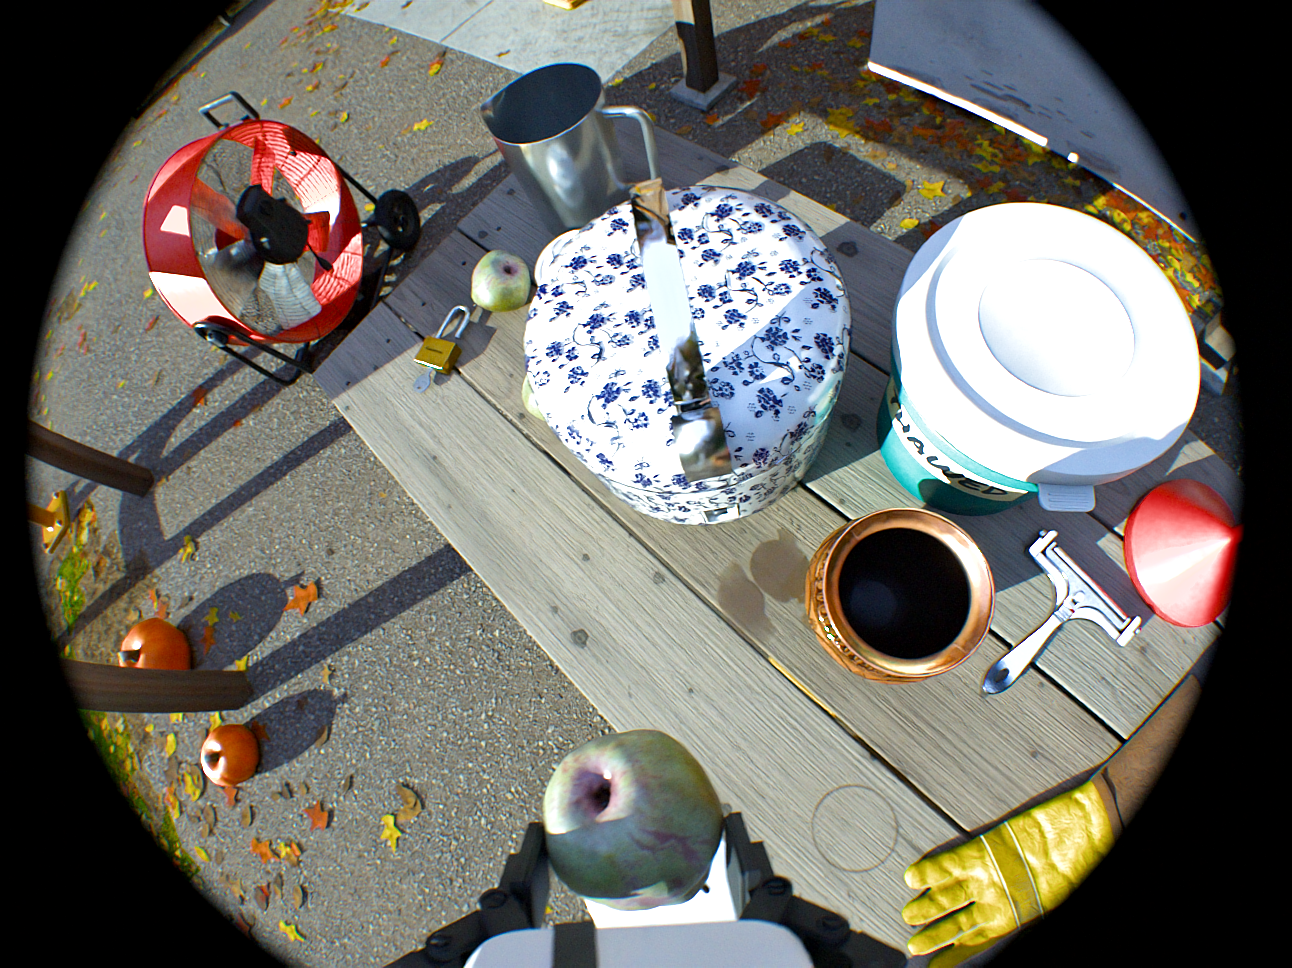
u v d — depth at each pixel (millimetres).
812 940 156
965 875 378
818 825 426
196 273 1218
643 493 397
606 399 349
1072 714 405
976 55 1352
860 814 422
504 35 2269
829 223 612
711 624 501
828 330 338
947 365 332
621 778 198
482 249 725
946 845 398
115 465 1724
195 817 1388
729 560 516
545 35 2191
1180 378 289
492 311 648
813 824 428
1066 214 341
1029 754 404
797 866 419
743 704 472
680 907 582
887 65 1600
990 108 1459
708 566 519
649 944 136
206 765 1321
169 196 1171
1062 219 341
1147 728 370
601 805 199
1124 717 391
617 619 522
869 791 426
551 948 135
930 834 404
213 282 1362
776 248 357
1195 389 284
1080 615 421
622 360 355
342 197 1685
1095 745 391
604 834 185
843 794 430
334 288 1786
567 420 365
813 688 463
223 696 1385
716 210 377
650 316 358
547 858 207
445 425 643
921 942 365
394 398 675
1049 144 1402
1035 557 443
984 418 312
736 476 360
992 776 406
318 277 1815
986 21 1239
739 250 361
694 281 360
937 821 406
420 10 2572
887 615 467
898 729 437
